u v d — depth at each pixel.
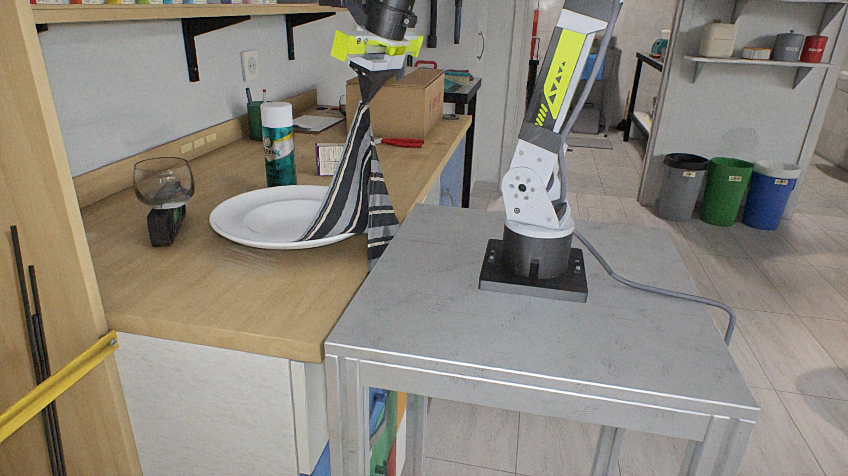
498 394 0.588
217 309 0.724
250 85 1.653
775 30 3.260
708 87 3.454
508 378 0.575
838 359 2.202
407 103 1.597
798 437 1.792
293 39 1.873
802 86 3.345
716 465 0.572
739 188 3.391
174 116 1.319
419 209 1.000
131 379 0.751
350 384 0.623
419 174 1.310
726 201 3.432
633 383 0.558
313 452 0.754
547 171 0.688
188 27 1.312
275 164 1.101
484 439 1.740
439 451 1.688
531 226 0.723
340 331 0.628
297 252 0.892
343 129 1.729
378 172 0.836
